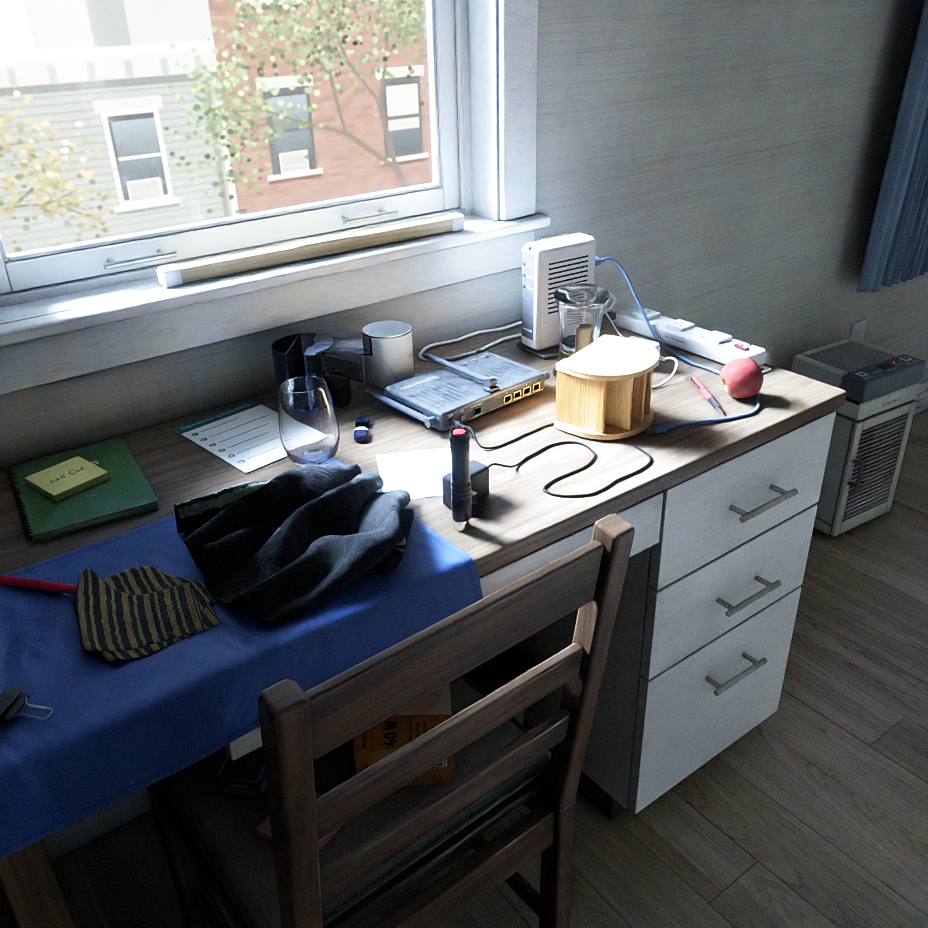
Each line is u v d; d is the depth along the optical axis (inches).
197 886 49.15
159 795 43.23
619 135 67.44
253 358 55.67
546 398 54.13
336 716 27.30
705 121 72.64
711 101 72.18
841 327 98.33
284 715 25.10
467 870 39.75
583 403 48.55
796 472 54.32
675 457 47.00
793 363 89.58
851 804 62.58
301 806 27.75
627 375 46.99
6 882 31.99
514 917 55.66
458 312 64.34
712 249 79.41
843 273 94.36
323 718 26.91
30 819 29.67
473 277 63.22
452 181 63.78
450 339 64.83
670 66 67.98
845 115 84.02
